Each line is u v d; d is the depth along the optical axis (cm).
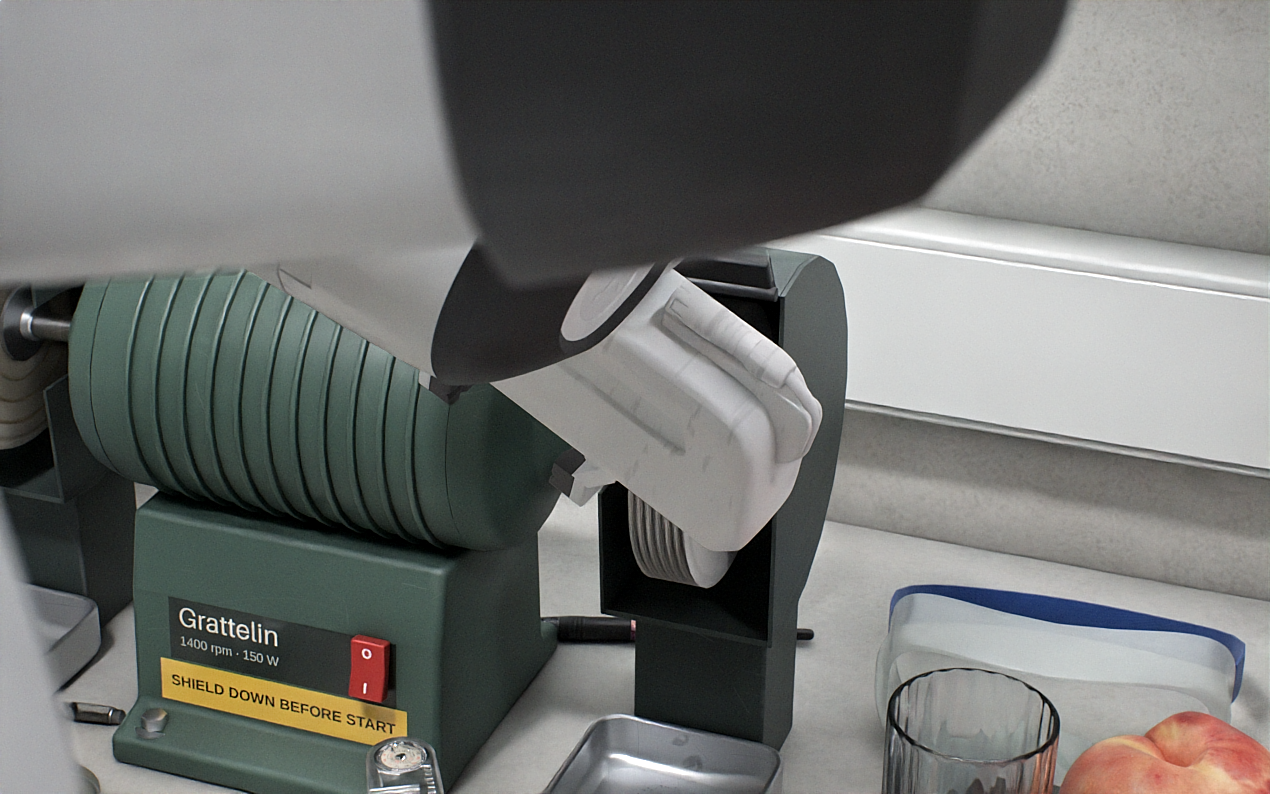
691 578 89.0
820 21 12.4
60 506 104.5
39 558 106.3
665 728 96.8
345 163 13.5
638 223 14.0
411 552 93.2
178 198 13.8
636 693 97.2
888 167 14.0
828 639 108.3
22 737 10.3
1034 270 105.2
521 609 101.1
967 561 115.5
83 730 100.2
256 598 95.1
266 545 94.4
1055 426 108.1
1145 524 113.2
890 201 14.8
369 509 91.4
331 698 95.3
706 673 95.5
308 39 12.5
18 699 10.4
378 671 93.1
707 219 14.1
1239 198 104.7
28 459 105.4
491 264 50.4
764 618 93.4
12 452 105.9
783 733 99.5
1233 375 103.9
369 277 51.5
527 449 90.0
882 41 12.7
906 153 13.9
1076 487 113.7
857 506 118.6
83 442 102.3
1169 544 113.2
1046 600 108.4
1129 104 104.7
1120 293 104.2
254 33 12.4
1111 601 112.0
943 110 13.5
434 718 93.9
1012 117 107.0
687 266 84.3
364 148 13.4
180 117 12.9
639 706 97.4
